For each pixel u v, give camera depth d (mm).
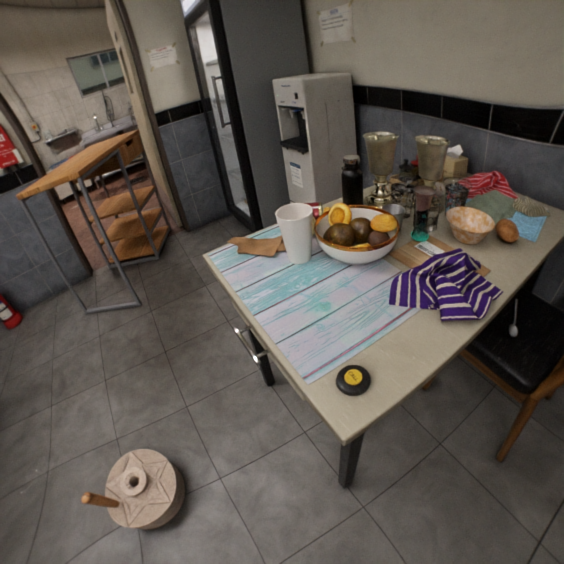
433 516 823
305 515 908
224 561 806
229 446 1172
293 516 910
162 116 2070
